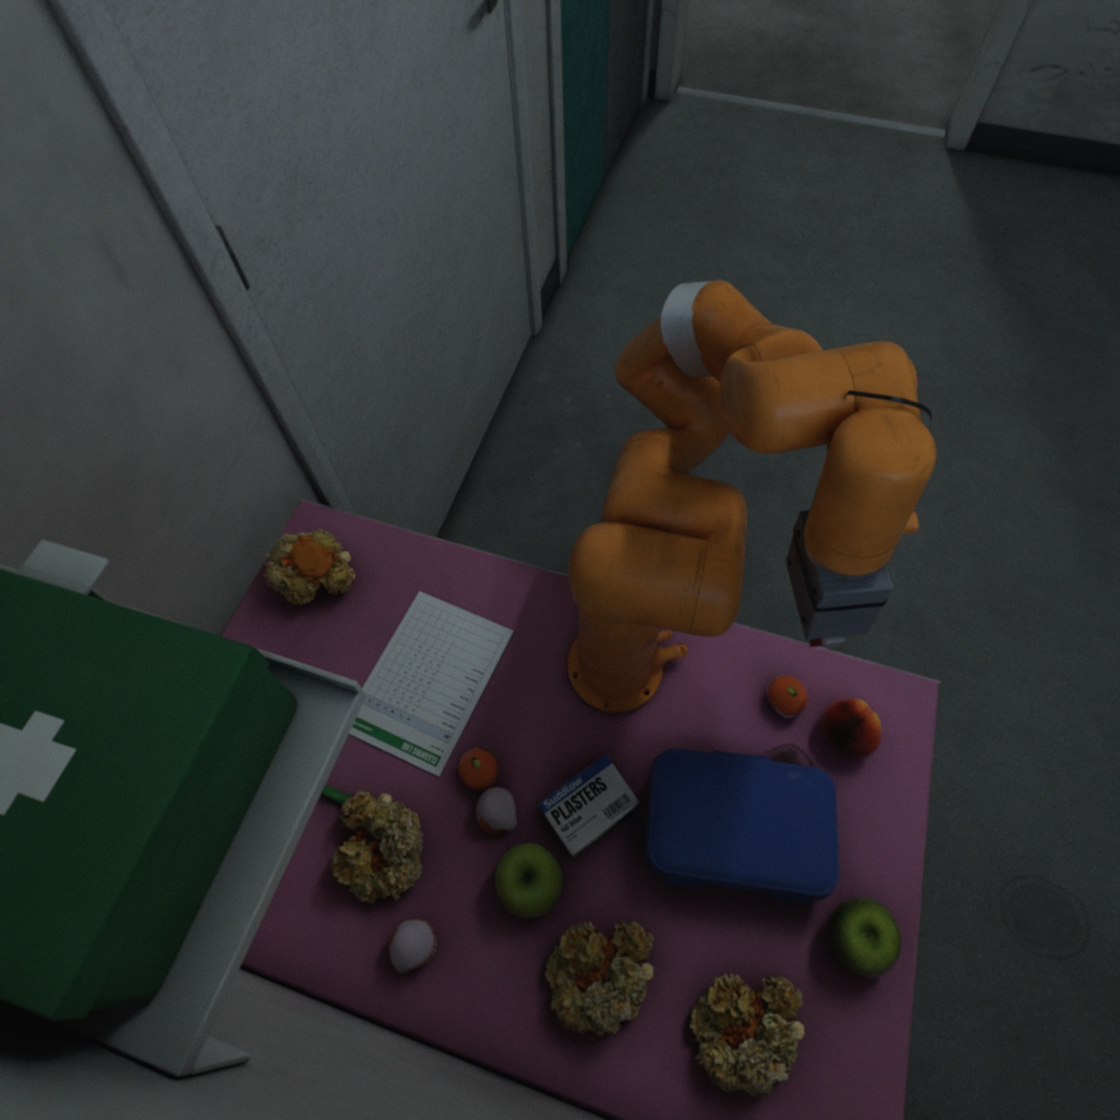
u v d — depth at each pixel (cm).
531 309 222.0
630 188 265.3
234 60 87.0
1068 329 228.0
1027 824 158.3
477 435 205.4
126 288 80.5
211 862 42.3
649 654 87.2
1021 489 199.8
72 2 65.4
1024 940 147.7
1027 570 187.9
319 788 46.7
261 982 79.5
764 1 327.1
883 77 296.5
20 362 71.0
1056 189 260.7
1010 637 179.1
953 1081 136.8
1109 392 215.6
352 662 100.5
